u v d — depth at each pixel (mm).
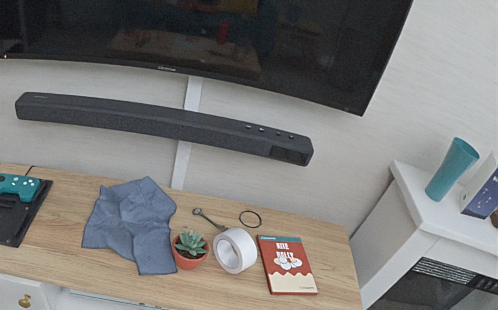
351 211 998
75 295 1012
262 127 816
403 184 750
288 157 809
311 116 792
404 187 745
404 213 774
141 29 652
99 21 651
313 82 655
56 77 858
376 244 899
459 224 666
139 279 837
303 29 569
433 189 695
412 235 732
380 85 665
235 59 663
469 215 692
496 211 670
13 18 665
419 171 786
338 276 871
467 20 446
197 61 687
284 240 919
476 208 668
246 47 635
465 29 465
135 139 980
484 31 442
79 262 858
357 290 845
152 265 854
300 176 949
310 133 831
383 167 840
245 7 566
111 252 882
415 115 688
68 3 625
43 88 892
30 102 841
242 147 820
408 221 752
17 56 748
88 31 674
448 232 654
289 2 533
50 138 1034
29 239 895
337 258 909
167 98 853
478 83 546
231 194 1069
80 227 928
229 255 873
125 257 870
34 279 841
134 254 870
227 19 596
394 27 496
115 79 836
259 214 994
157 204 981
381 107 708
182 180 1047
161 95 849
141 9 615
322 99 681
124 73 818
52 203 978
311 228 974
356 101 657
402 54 584
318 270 880
